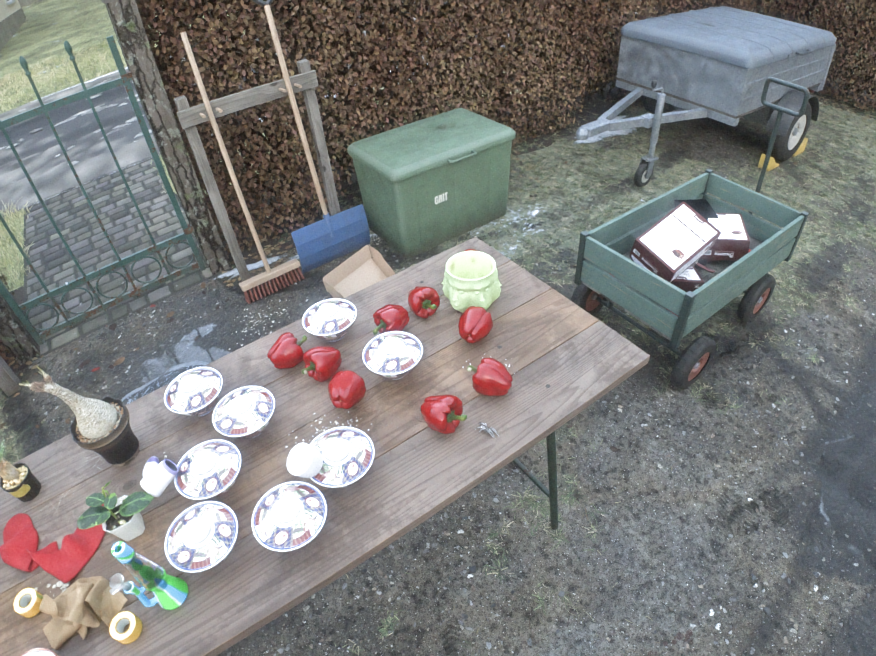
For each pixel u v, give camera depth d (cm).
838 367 214.9
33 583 91.5
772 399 205.7
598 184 343.9
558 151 382.8
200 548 89.0
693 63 314.2
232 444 107.0
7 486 101.7
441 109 332.7
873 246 279.0
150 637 84.4
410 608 157.8
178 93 245.6
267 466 110.3
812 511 168.6
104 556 95.9
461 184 283.9
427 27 299.0
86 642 83.4
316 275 288.7
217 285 289.0
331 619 156.4
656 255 189.9
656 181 342.6
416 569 167.0
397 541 174.6
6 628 84.6
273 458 111.7
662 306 204.5
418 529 177.3
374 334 132.9
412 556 170.4
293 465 99.7
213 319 267.3
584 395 118.8
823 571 152.9
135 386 235.4
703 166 357.5
